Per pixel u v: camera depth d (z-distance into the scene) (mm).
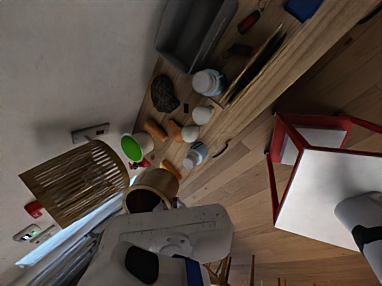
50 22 205
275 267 1926
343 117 751
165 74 480
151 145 658
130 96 509
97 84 364
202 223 191
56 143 394
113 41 312
